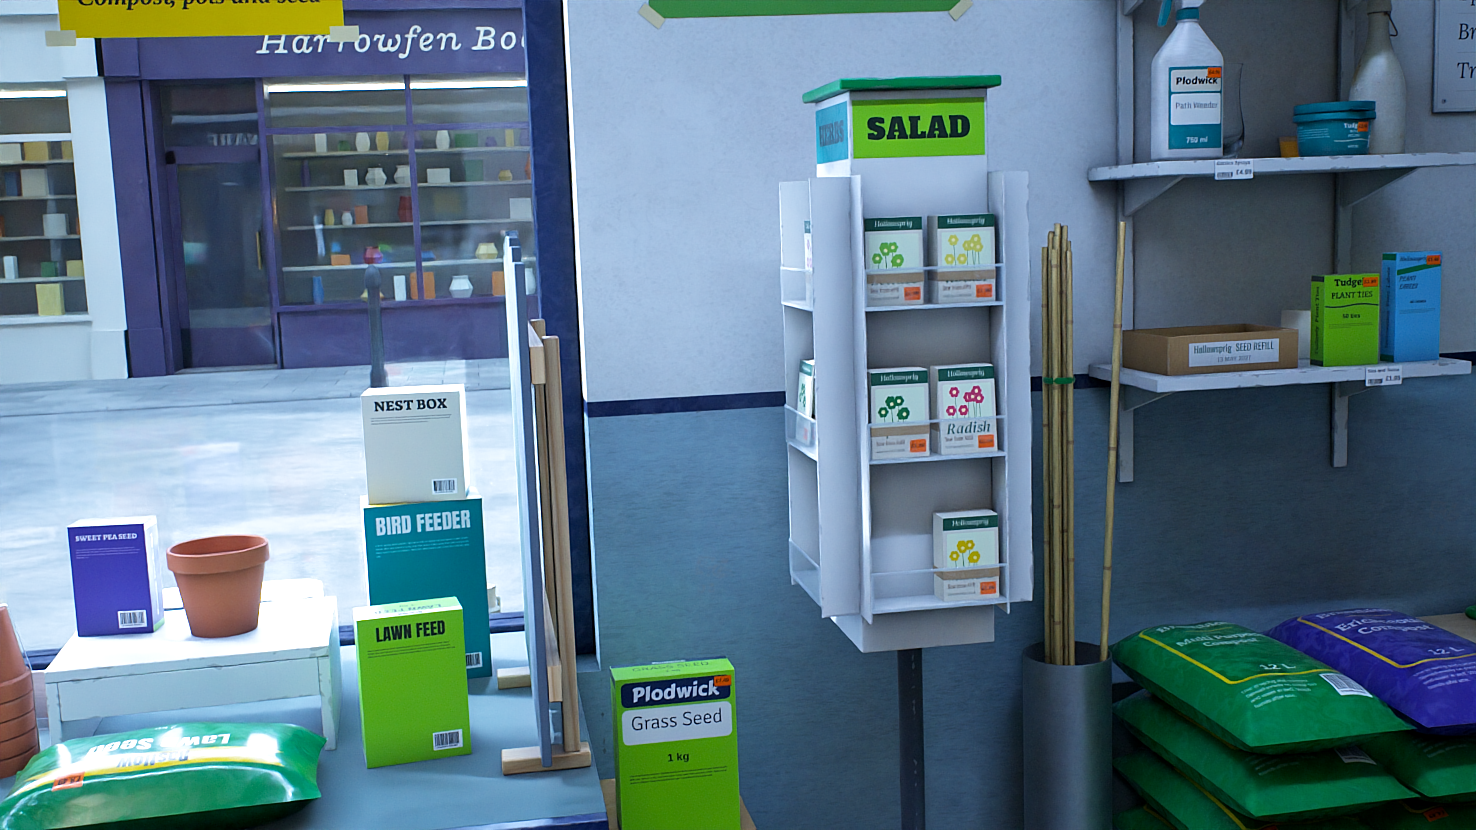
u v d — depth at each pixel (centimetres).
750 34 226.9
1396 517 256.3
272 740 170.5
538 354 168.8
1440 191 249.9
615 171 226.0
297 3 228.2
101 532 194.5
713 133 227.8
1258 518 251.8
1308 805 201.2
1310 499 253.1
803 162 230.8
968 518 196.3
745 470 235.5
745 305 232.1
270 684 186.8
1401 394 253.5
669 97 226.0
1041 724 232.6
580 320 233.5
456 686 184.7
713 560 236.4
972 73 233.6
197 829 162.9
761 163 229.7
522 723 197.1
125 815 159.7
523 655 228.4
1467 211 251.3
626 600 234.8
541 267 235.8
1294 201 245.6
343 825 165.4
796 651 240.8
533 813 166.8
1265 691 205.3
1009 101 235.2
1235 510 250.9
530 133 235.2
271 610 206.1
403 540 212.4
